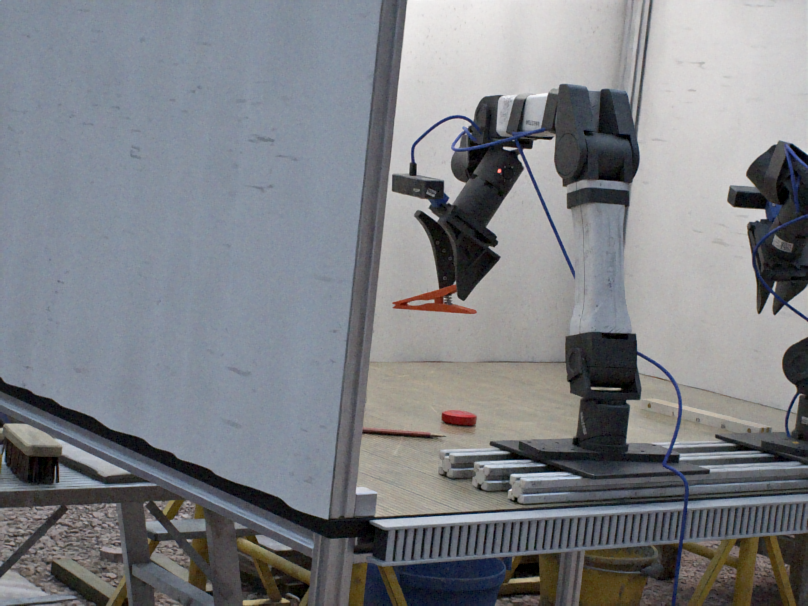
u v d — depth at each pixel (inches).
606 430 89.29
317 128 78.04
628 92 133.69
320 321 76.98
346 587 78.45
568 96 91.50
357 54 75.39
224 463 82.94
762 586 201.05
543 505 84.24
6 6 103.05
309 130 78.69
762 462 96.92
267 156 80.72
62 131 97.36
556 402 115.77
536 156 131.48
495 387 119.44
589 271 90.54
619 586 166.19
